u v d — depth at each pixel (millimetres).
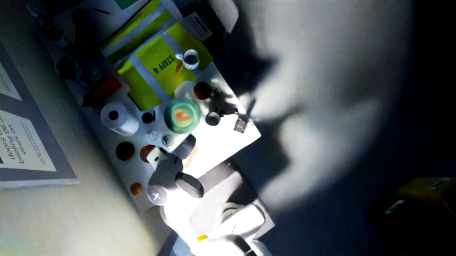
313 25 2455
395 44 2453
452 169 2047
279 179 2224
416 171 2275
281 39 2421
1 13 1281
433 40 2472
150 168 1485
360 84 2380
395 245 2056
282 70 2375
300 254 2137
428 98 2382
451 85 2408
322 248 2150
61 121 1194
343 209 2204
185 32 1617
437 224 1883
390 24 2483
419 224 2056
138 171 1480
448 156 2305
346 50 2427
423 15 2509
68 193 898
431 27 2492
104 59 1575
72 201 892
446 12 2458
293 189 2215
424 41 2467
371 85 2382
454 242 1892
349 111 2337
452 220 1813
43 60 1445
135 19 1612
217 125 1440
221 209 1430
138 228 1326
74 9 1617
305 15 2468
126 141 1504
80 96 1535
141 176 1477
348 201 2215
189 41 1606
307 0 2493
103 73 1485
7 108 812
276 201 2195
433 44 2465
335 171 2251
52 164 865
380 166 2271
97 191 1124
